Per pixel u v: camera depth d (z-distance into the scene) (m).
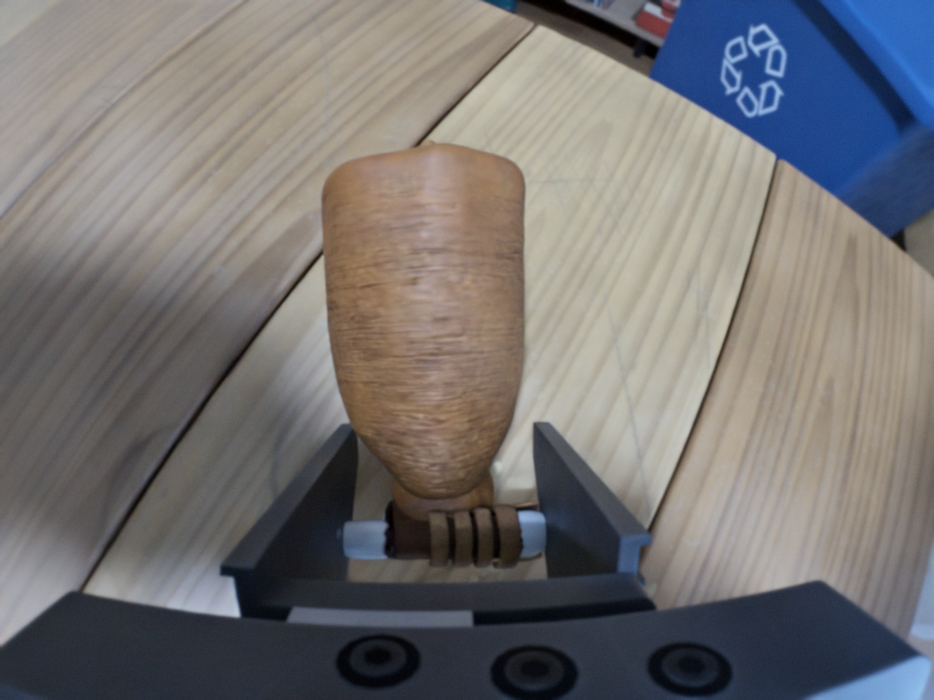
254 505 0.145
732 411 0.174
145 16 0.223
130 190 0.180
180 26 0.221
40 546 0.129
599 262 0.191
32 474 0.137
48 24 0.218
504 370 0.117
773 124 0.627
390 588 0.062
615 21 1.257
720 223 0.206
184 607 0.131
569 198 0.200
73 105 0.195
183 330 0.162
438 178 0.100
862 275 0.209
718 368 0.182
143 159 0.186
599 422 0.168
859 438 0.177
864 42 0.418
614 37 1.391
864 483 0.170
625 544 0.065
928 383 0.192
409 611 0.057
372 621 0.054
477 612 0.057
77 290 0.162
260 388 0.159
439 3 0.242
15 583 0.122
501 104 0.216
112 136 0.190
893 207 0.665
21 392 0.146
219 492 0.145
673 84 0.825
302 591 0.060
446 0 0.244
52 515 0.133
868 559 0.158
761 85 0.623
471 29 0.235
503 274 0.111
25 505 0.132
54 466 0.139
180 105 0.199
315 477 0.090
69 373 0.151
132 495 0.141
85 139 0.188
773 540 0.158
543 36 0.240
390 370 0.108
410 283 0.102
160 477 0.144
